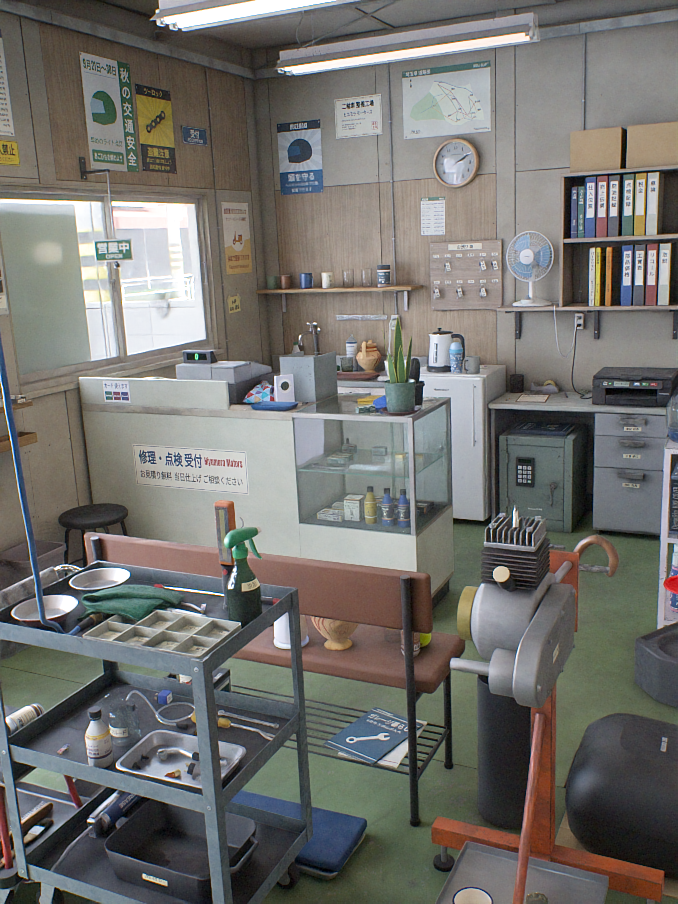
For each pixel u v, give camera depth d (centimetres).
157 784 187.6
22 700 326.8
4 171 373.6
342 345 559.9
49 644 191.9
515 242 500.1
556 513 480.5
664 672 299.8
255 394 394.6
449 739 269.8
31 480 397.9
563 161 478.3
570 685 318.7
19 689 335.2
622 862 210.4
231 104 525.1
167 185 474.4
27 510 158.6
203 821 224.0
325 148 534.4
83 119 414.3
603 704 304.9
